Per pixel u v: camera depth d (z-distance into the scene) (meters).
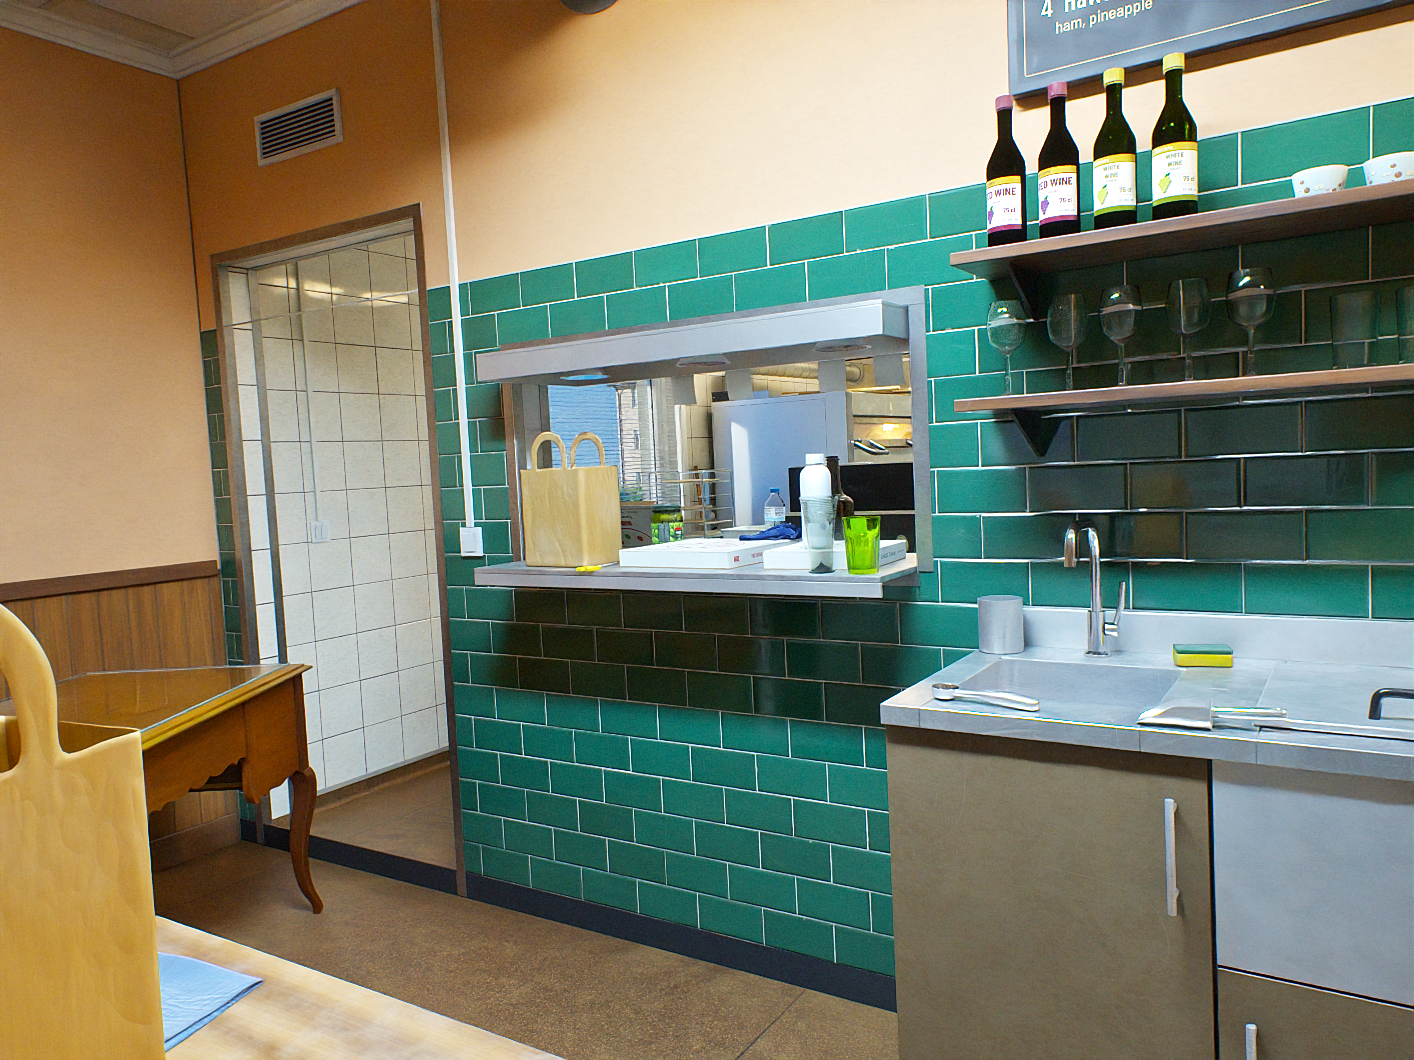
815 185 2.379
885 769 2.405
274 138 3.393
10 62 3.233
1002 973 1.676
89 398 3.414
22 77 3.260
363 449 4.323
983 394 2.204
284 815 3.852
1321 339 1.867
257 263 3.656
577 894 2.965
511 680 3.036
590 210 2.737
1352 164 1.822
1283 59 1.867
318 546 4.137
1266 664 1.903
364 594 4.324
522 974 2.714
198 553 3.723
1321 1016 1.434
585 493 2.630
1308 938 1.434
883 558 2.354
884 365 2.627
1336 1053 1.428
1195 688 1.745
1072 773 1.587
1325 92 1.837
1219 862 1.486
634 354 2.521
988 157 2.161
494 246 2.933
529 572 2.690
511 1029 2.453
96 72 3.445
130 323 3.527
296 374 4.057
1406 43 1.771
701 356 2.616
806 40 2.362
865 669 2.410
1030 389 2.151
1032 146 2.112
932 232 2.235
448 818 3.969
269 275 3.962
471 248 2.981
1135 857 1.548
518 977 2.700
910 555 2.561
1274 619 1.931
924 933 1.744
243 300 3.719
